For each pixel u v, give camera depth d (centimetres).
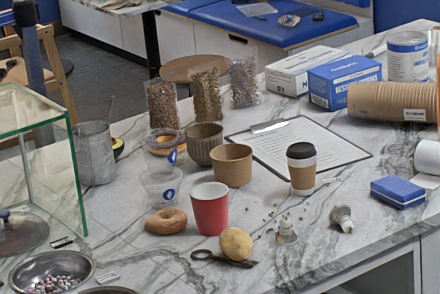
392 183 224.3
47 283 217.7
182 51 550.0
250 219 223.6
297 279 200.6
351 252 206.4
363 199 225.8
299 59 291.4
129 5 446.7
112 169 248.4
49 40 437.0
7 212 226.4
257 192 234.8
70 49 647.4
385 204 222.5
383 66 297.3
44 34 435.3
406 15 476.1
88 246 221.2
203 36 528.2
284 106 279.0
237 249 204.7
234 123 272.4
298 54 295.3
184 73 447.7
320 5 521.2
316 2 523.2
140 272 208.8
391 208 220.6
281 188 235.2
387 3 484.3
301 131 261.5
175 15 540.8
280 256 208.0
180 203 234.3
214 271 205.8
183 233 221.4
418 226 214.5
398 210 219.5
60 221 233.0
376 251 210.0
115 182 248.4
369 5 490.1
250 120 273.0
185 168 250.8
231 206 230.1
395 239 212.0
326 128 261.7
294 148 228.4
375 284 235.7
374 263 214.0
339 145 251.3
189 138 246.3
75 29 651.5
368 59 277.8
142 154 261.4
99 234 225.5
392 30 324.9
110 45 629.1
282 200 229.8
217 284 201.2
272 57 483.4
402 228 212.4
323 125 264.4
